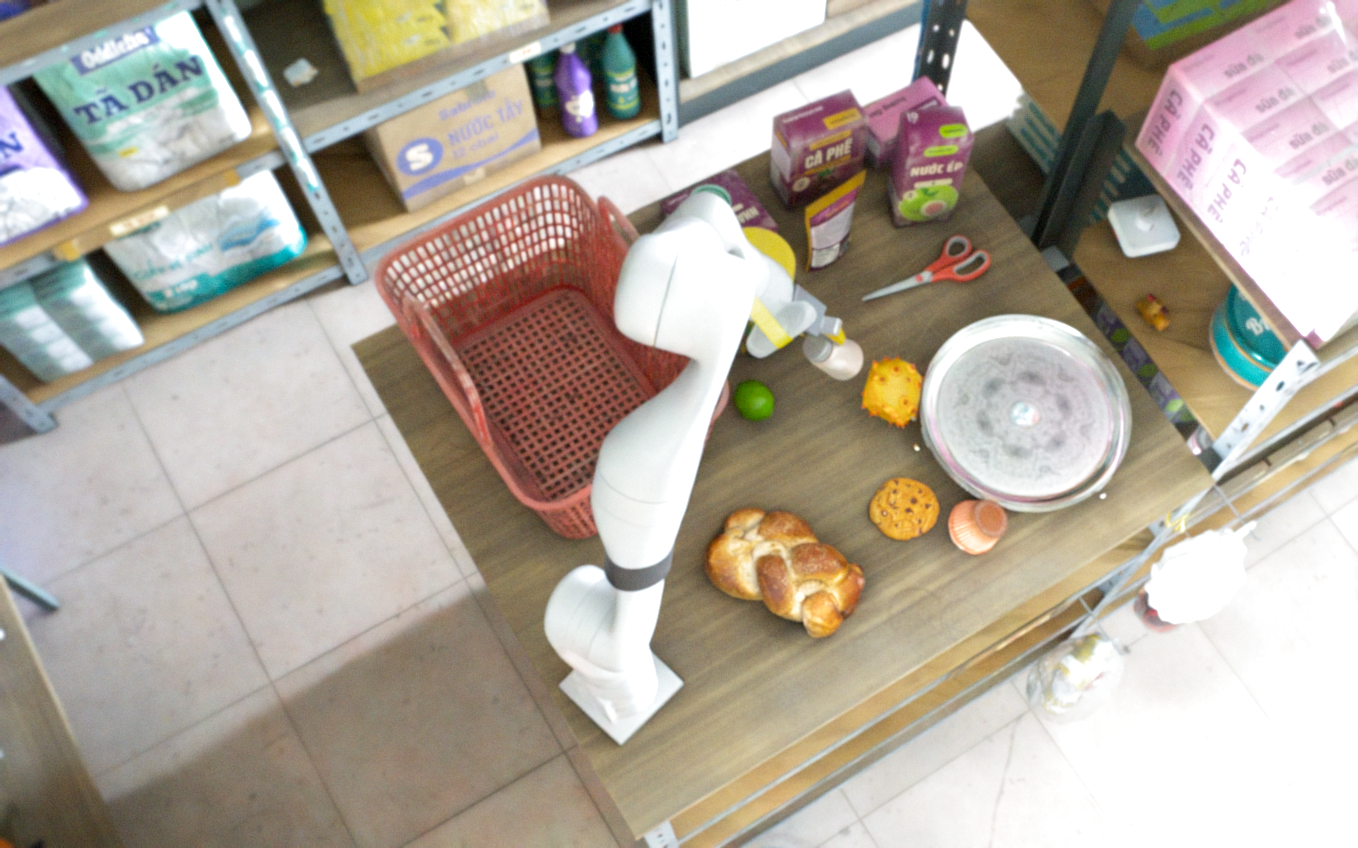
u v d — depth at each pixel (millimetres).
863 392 1700
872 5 3135
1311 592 2824
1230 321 1785
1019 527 1719
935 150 1700
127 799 2405
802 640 1632
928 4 1813
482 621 2602
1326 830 2639
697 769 1561
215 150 2337
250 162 2355
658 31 2698
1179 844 2596
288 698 2505
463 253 1600
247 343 2758
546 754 2523
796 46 3065
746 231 1657
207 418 2689
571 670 1587
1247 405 1686
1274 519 2877
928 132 1688
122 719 2455
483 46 2485
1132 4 1455
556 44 2560
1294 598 2814
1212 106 1478
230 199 2489
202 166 2331
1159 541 2068
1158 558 2437
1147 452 1779
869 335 1796
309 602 2576
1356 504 2913
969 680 2313
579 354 1734
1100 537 1727
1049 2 1820
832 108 1742
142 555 2571
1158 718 2684
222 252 2572
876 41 3226
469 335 1726
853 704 1611
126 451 2644
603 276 1669
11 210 2172
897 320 1810
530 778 2503
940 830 2555
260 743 2469
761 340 1432
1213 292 1892
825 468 1718
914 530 1691
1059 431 1742
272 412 2709
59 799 2165
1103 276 1880
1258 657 2756
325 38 2459
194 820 2406
